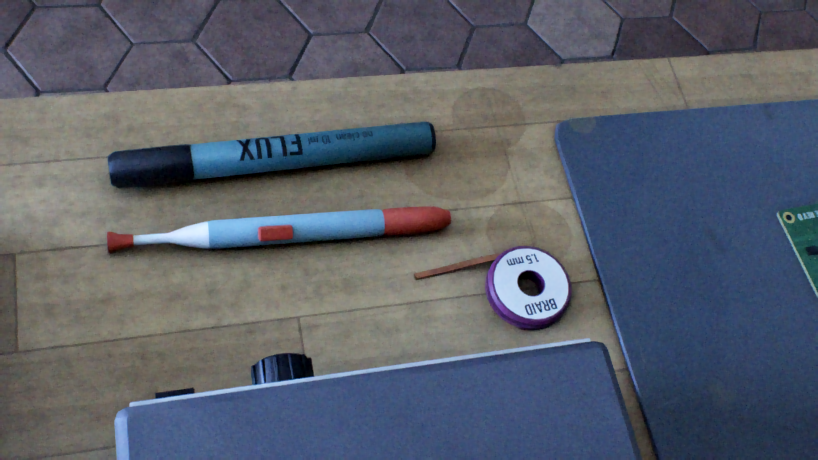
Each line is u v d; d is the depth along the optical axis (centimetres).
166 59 138.8
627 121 44.9
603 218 42.0
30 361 35.0
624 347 39.2
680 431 37.9
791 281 42.2
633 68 46.9
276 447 28.9
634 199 42.8
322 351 37.1
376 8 150.7
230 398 29.4
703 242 42.4
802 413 39.2
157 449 28.2
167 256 37.9
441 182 41.8
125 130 40.2
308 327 37.5
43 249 37.1
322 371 36.8
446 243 40.4
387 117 42.9
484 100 44.3
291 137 39.8
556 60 151.8
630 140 44.4
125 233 38.0
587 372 31.9
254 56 141.8
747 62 48.4
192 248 38.2
